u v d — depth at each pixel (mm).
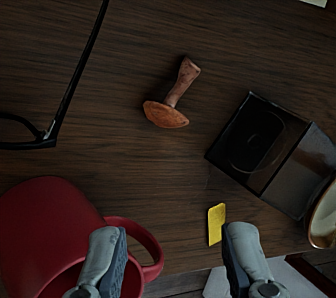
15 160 309
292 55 416
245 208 485
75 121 321
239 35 370
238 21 362
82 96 315
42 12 274
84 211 296
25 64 283
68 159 332
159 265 316
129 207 389
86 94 316
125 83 330
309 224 518
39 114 303
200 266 487
